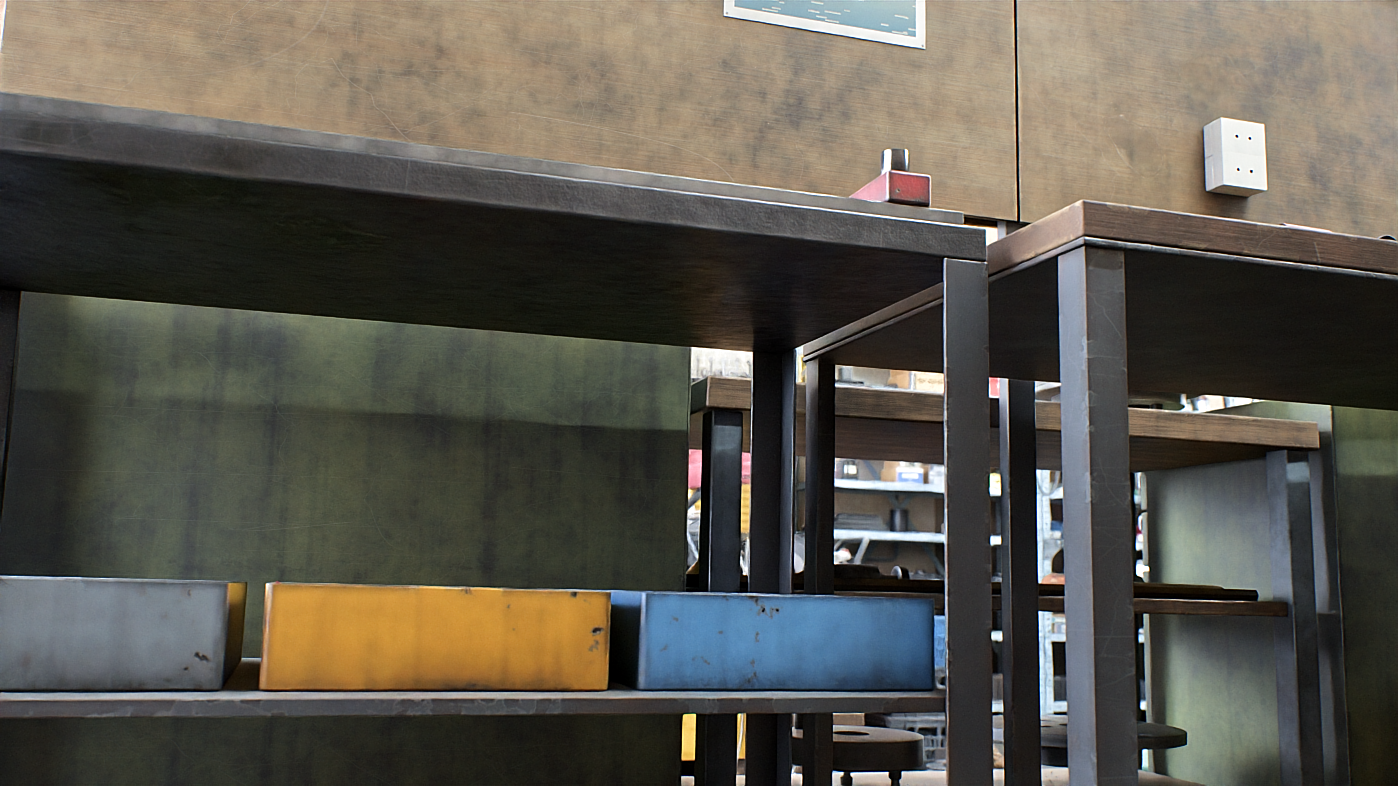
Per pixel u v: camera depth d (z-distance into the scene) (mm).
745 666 980
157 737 1264
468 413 1402
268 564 1317
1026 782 1507
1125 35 1691
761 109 1512
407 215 944
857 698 956
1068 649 943
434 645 911
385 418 1374
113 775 1247
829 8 1557
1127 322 1221
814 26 1547
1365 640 1736
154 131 853
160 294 1229
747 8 1523
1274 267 1008
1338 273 1025
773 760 1392
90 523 1272
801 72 1535
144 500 1290
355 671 893
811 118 1530
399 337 1390
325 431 1353
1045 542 5204
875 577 1844
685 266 1073
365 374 1373
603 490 1436
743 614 985
